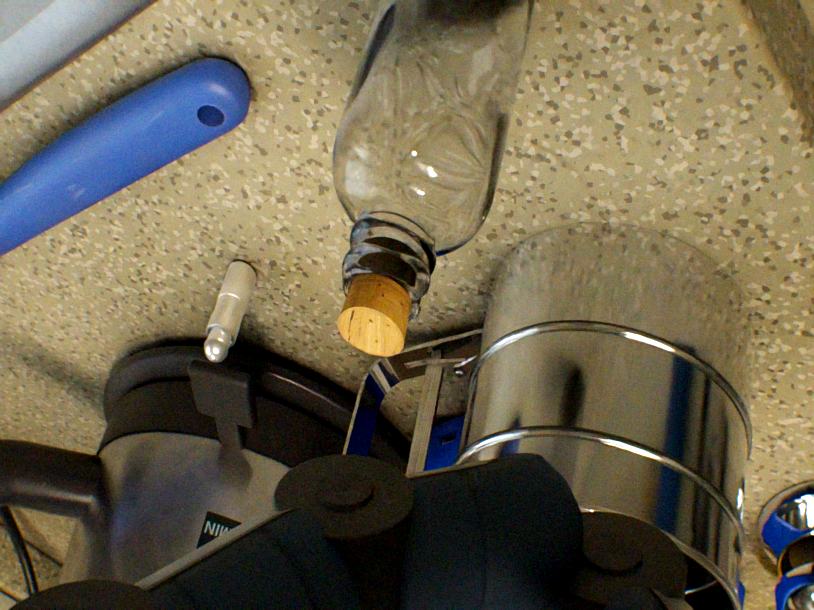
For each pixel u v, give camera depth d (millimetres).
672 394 320
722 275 348
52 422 579
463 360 403
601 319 330
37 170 374
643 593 124
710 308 340
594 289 336
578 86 310
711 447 321
